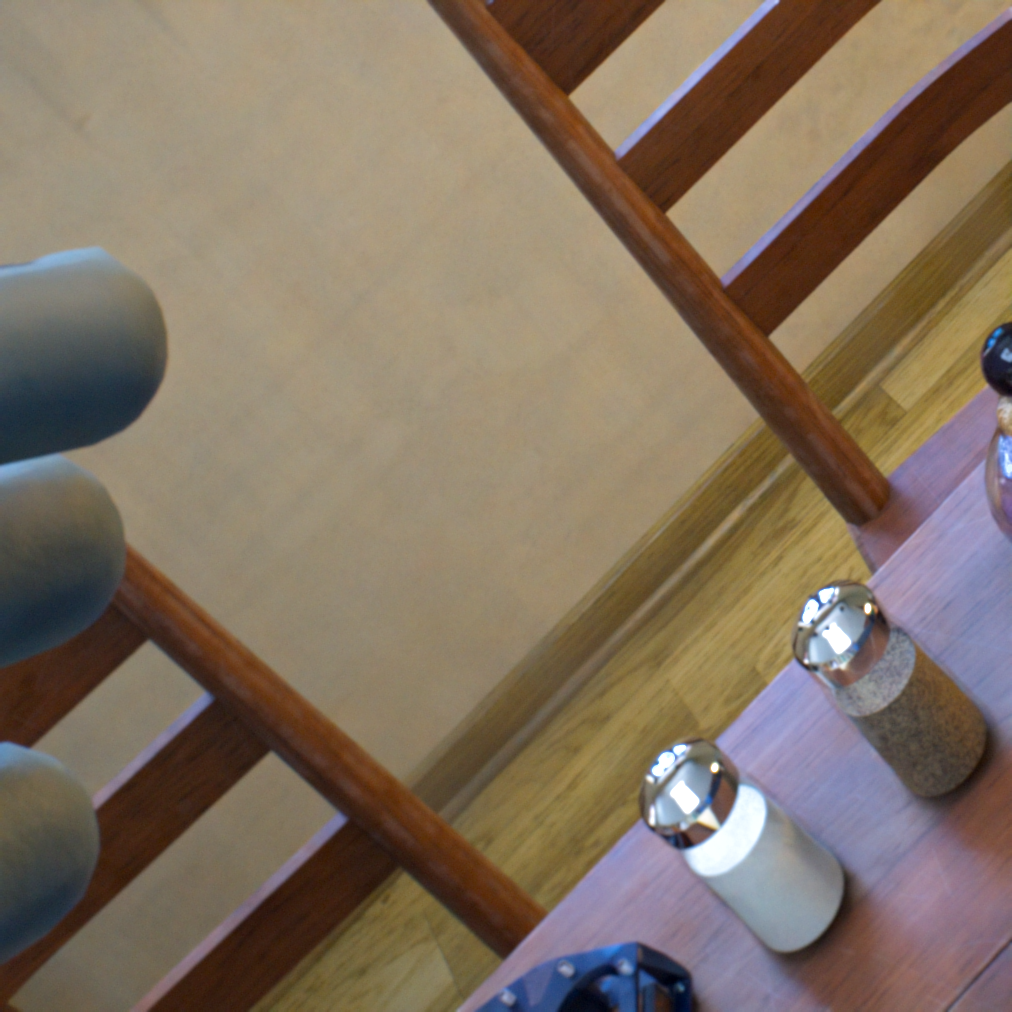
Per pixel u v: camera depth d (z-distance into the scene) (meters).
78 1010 1.977
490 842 2.034
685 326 2.055
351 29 1.804
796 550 2.064
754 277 1.270
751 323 1.278
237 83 1.773
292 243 1.840
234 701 1.090
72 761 1.897
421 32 1.834
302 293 1.859
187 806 1.105
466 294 1.934
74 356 0.149
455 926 1.986
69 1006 1.971
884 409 2.126
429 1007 1.937
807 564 2.043
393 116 1.847
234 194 1.802
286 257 1.842
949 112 1.291
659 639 2.088
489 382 1.974
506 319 1.961
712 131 1.237
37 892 0.158
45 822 0.160
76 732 1.890
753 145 2.027
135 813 1.092
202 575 1.900
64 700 1.066
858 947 0.738
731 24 1.975
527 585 2.063
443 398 1.957
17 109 1.696
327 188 1.839
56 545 0.161
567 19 1.185
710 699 1.997
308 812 2.027
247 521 1.904
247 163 1.799
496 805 2.062
